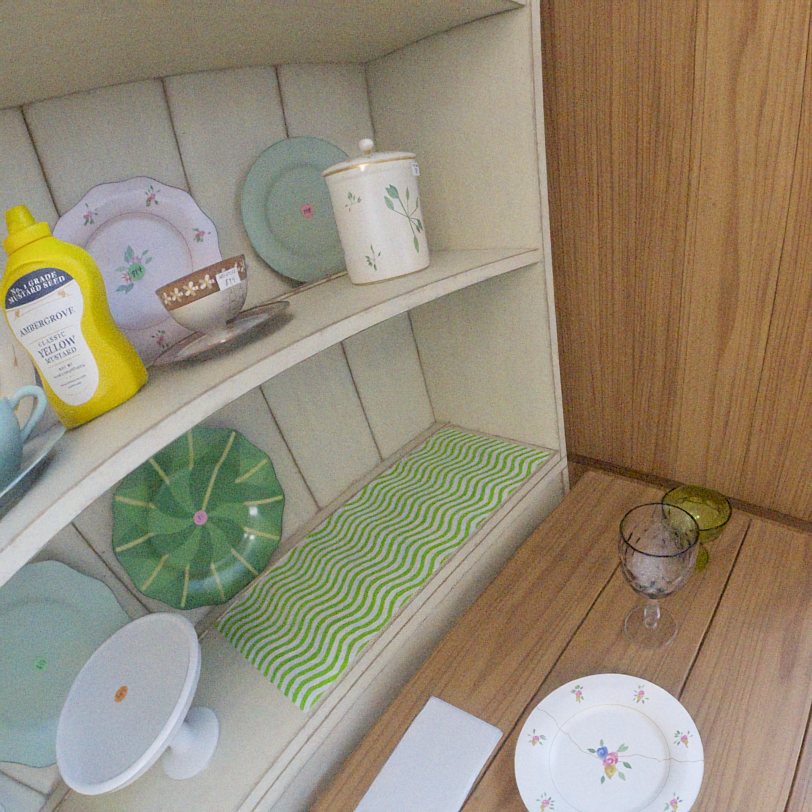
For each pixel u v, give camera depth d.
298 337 0.290
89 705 0.267
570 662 0.505
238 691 0.414
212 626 0.471
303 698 0.416
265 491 0.515
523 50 0.324
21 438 0.163
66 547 0.292
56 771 0.288
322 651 0.458
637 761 0.420
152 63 0.153
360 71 0.366
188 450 0.400
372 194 0.342
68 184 0.167
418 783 0.400
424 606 0.537
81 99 0.133
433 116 0.409
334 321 0.311
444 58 0.347
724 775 0.415
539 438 0.736
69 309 0.176
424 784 0.400
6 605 0.226
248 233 0.358
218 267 0.247
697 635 0.531
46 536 0.152
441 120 0.411
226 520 0.481
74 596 0.299
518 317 0.590
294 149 0.352
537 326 0.588
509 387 0.687
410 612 0.516
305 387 0.541
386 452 0.730
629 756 0.424
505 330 0.614
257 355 0.271
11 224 0.113
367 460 0.696
